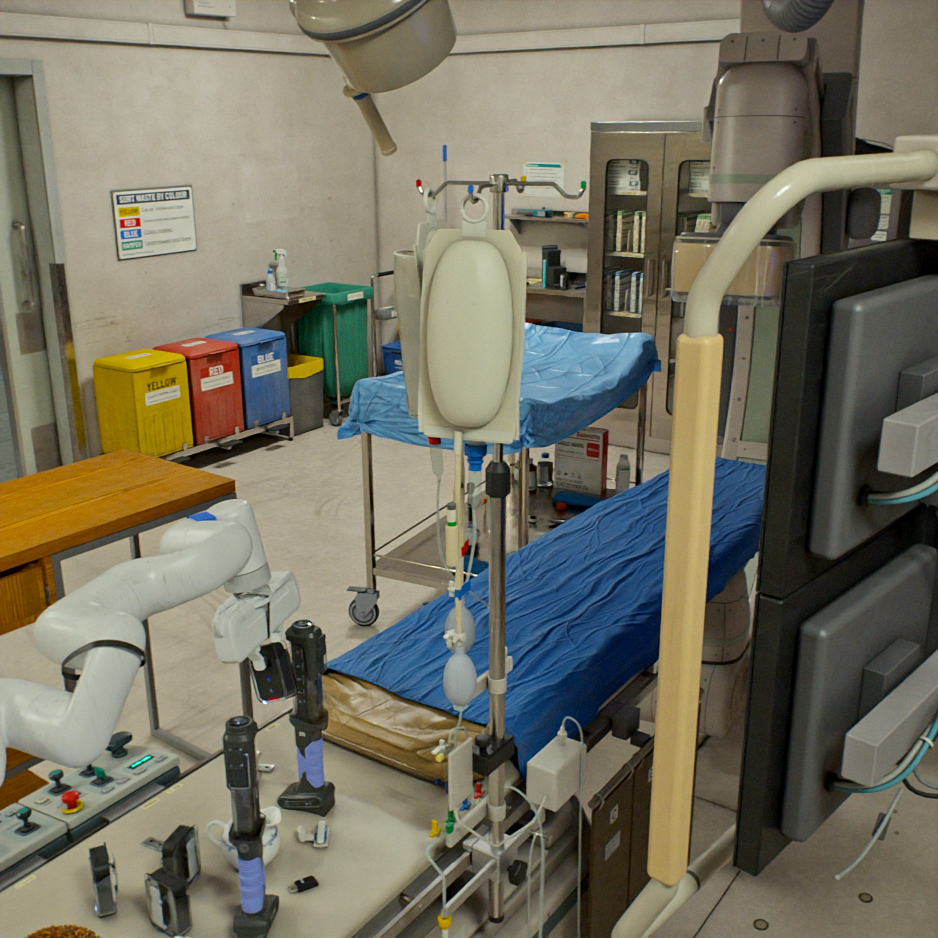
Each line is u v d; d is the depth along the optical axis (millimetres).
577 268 6970
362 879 1690
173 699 3800
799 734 1291
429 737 1934
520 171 7023
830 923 2716
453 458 6460
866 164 1063
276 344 6593
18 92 5507
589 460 5003
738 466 3395
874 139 5755
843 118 3268
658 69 6326
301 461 6433
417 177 7497
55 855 1786
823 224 3653
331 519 5495
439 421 1443
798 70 3048
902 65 5586
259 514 5575
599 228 6298
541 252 7091
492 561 1615
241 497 5829
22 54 5360
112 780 1939
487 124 7072
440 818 1836
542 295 7171
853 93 3598
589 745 2101
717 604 3155
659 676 1176
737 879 2875
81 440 6025
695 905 2783
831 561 1300
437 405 1421
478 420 1402
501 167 7096
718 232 3121
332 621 4378
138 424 5835
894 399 1237
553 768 1826
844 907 2771
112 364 5827
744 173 3114
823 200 3590
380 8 1753
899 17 5537
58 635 1358
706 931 2693
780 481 1185
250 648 1667
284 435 6967
